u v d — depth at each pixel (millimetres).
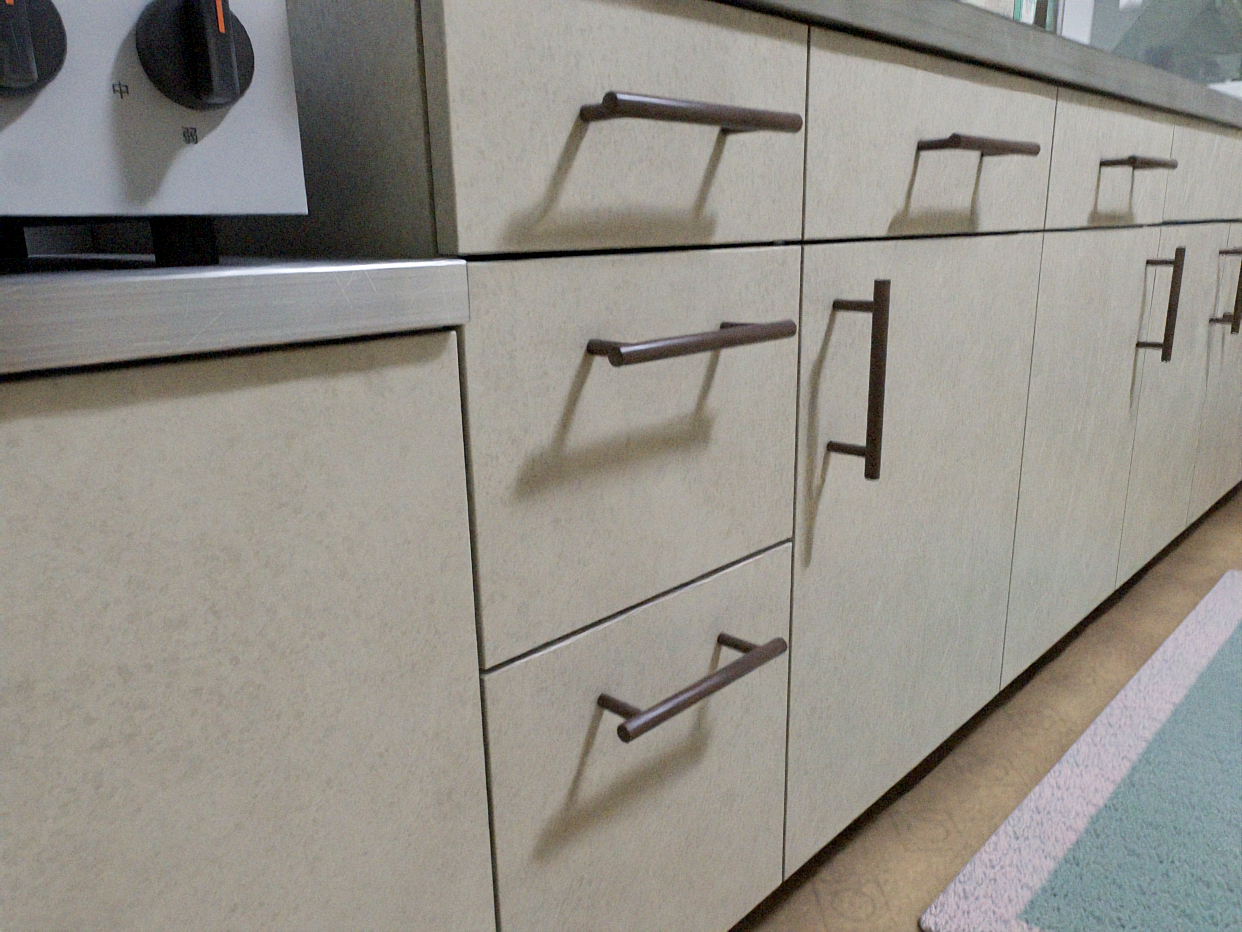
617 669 583
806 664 755
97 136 367
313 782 437
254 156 412
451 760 496
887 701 878
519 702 526
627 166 516
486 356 468
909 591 872
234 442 382
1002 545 1025
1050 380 1046
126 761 372
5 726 338
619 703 564
